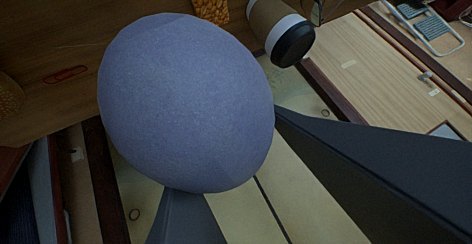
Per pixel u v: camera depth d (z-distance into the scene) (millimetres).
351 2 331
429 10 1553
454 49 1335
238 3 214
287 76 1306
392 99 1180
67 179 965
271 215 906
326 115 1184
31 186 766
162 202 58
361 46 1375
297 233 903
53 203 742
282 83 1280
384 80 1243
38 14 135
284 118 58
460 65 1299
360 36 1419
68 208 908
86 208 908
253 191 952
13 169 666
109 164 1008
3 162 687
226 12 202
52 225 707
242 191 952
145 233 873
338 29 1451
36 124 225
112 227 864
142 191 951
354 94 1195
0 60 148
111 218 880
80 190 943
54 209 733
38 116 216
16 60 154
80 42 167
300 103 1213
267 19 192
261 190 953
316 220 927
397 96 1190
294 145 67
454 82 1220
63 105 220
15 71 161
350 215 64
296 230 909
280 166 1040
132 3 160
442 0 1519
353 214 59
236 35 260
